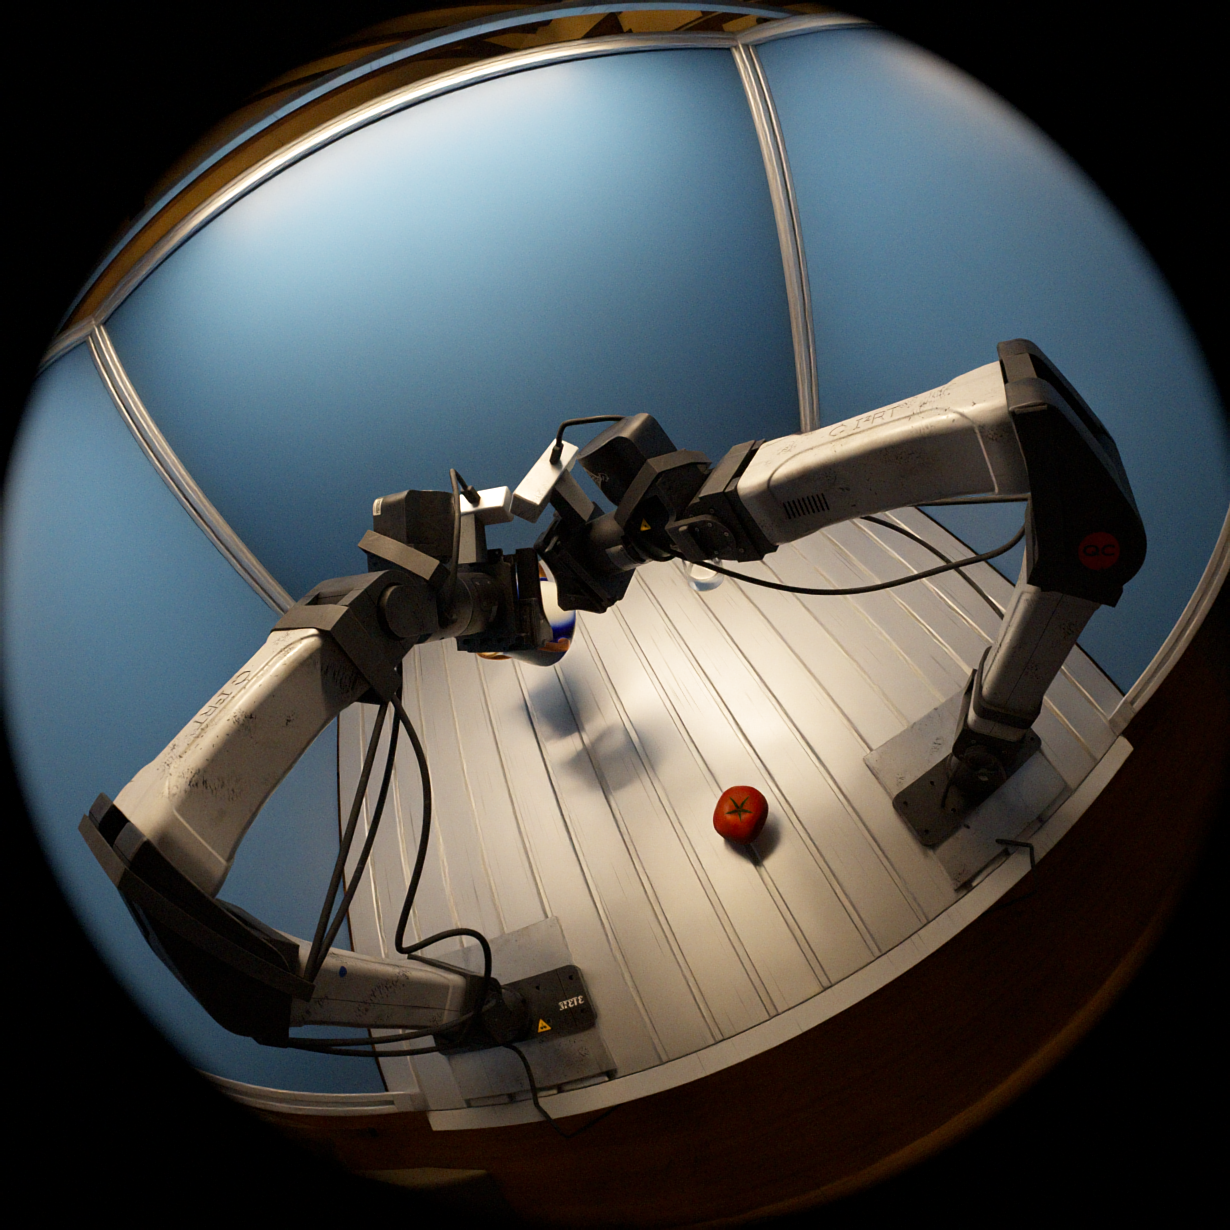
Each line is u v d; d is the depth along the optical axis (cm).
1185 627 29.1
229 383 51.1
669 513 37.8
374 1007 23.6
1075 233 23.7
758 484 30.6
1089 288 26.8
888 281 54.8
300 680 24.1
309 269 47.0
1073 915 72.7
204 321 43.7
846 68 31.2
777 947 41.4
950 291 46.1
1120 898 66.9
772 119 49.2
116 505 39.9
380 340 57.6
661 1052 37.3
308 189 39.4
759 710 60.3
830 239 59.6
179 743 17.9
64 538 29.0
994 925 82.2
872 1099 63.3
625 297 66.4
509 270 58.1
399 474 71.3
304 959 19.3
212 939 13.3
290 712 23.2
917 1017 74.8
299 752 23.4
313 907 48.5
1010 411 16.8
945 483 23.5
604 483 38.7
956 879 39.0
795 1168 54.0
